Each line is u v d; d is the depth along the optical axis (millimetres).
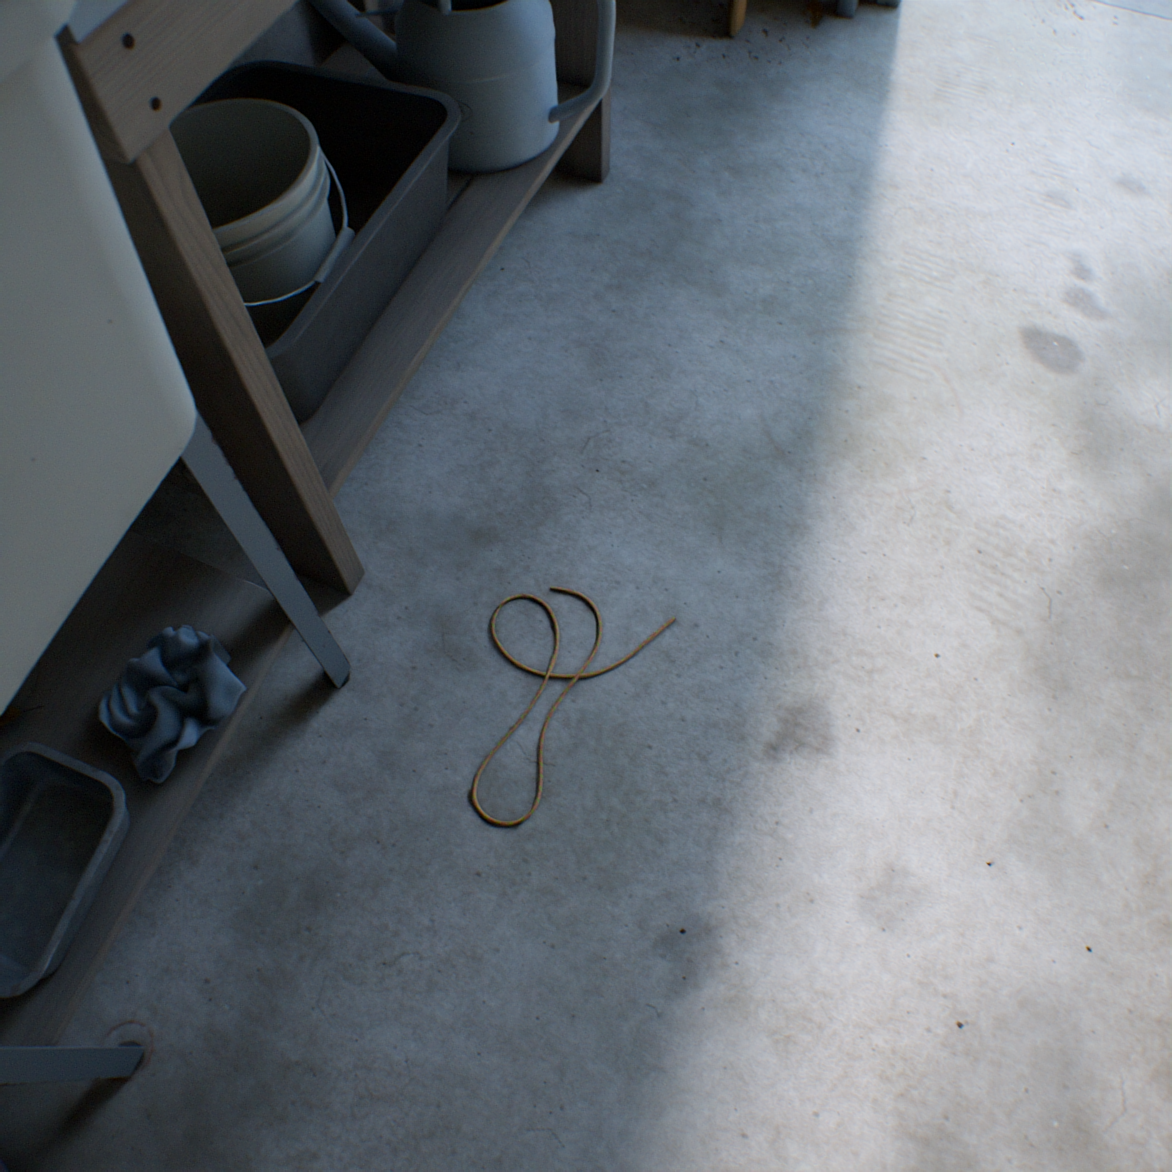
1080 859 992
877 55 1726
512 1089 896
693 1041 916
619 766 1060
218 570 966
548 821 1031
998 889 980
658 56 1724
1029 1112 870
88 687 904
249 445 902
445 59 1126
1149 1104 869
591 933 971
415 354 1121
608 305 1400
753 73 1694
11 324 438
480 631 1144
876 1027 916
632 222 1490
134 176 596
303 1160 864
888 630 1134
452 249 1209
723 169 1553
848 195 1519
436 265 1195
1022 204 1511
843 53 1729
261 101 1004
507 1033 923
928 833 1013
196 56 571
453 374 1340
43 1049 726
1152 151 1587
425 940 969
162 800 847
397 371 1109
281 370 959
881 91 1667
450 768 1062
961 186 1533
